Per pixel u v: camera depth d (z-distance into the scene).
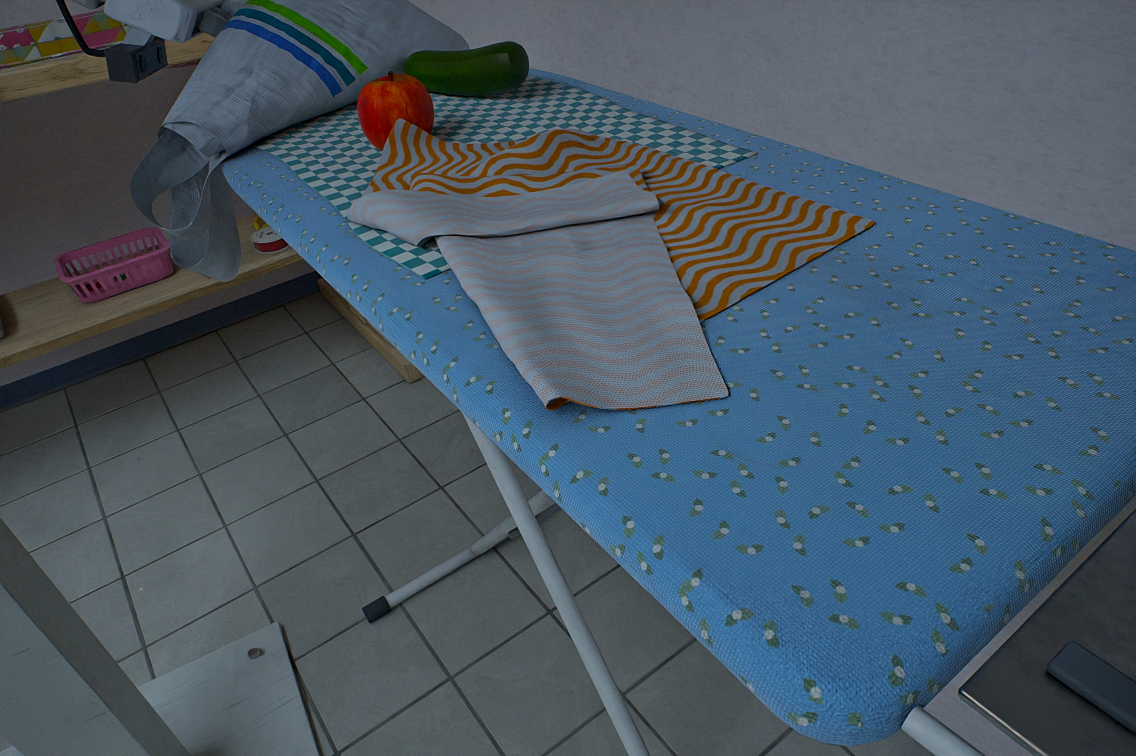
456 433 1.740
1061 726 0.237
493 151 0.644
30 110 1.712
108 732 0.934
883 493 0.305
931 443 0.325
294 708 1.211
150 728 1.031
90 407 1.938
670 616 1.306
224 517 1.583
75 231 1.875
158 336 2.111
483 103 0.758
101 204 1.882
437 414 1.801
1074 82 0.595
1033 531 0.284
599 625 1.303
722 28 0.856
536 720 1.175
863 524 0.293
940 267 0.440
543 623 1.315
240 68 0.698
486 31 1.263
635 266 0.464
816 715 0.243
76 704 0.889
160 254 1.624
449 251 0.482
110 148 1.838
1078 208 0.631
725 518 0.301
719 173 0.569
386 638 1.316
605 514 0.312
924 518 0.293
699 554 0.288
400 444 1.725
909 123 0.721
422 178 0.556
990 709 0.243
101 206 1.884
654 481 0.321
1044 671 0.251
